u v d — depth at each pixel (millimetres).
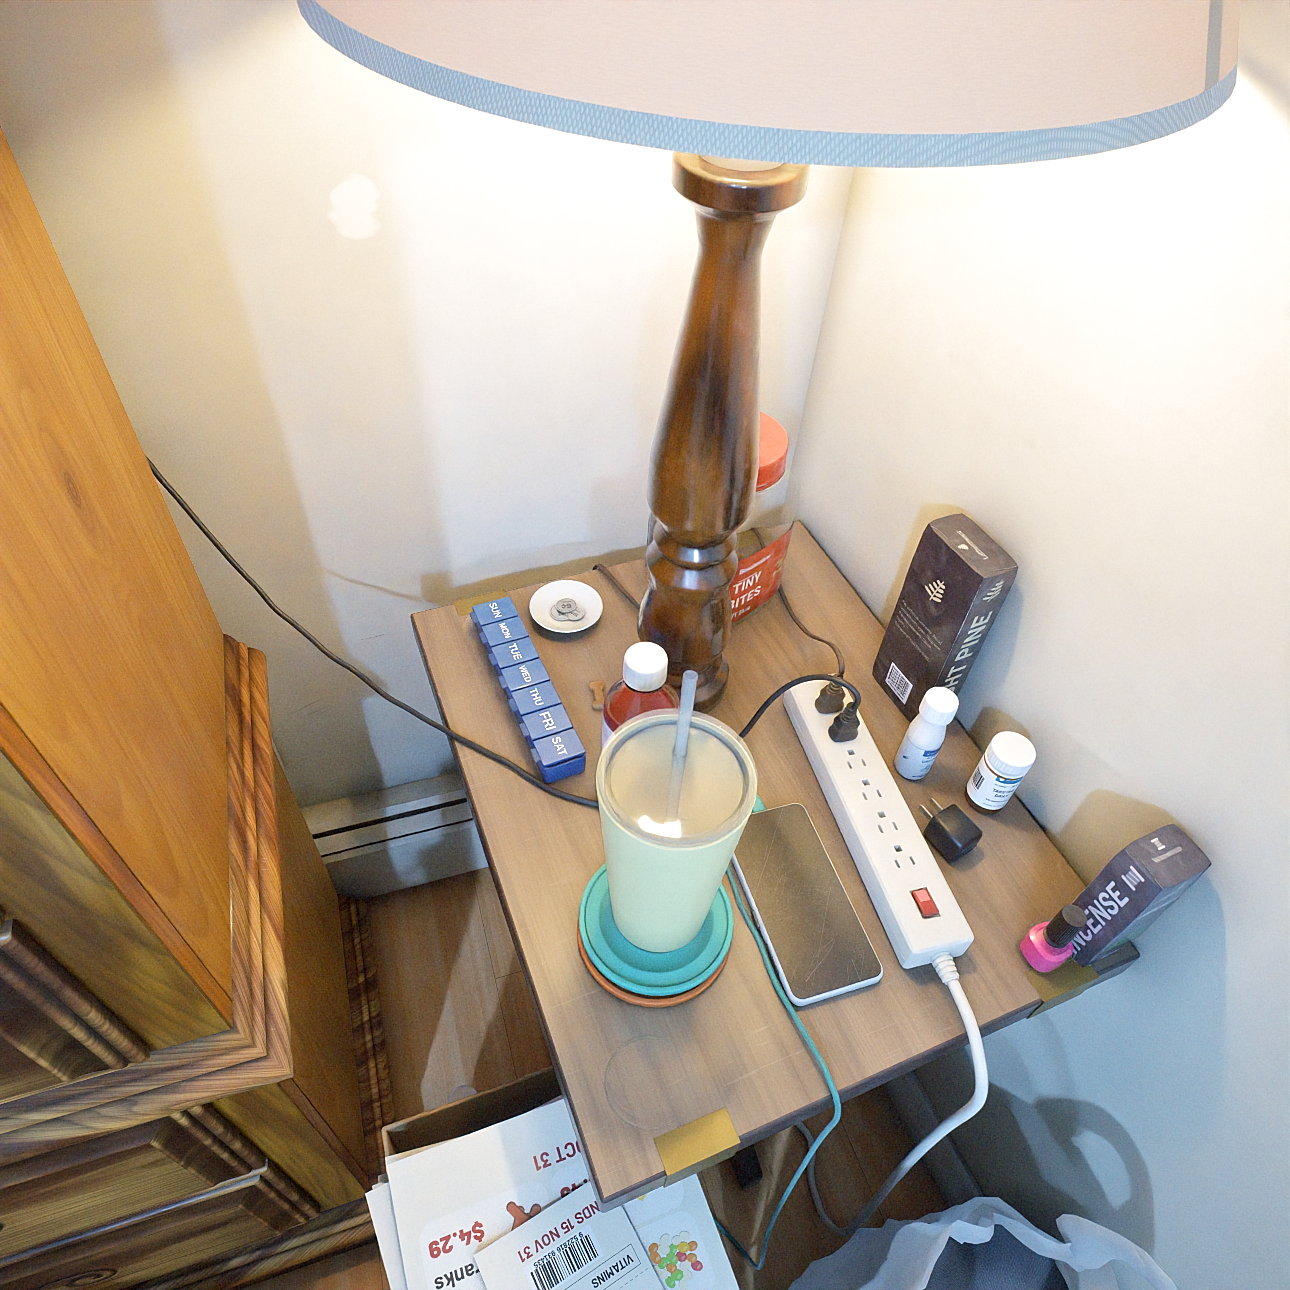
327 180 654
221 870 647
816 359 906
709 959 651
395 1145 786
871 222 772
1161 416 559
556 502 940
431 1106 1128
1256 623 534
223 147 619
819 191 780
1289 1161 611
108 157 602
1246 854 581
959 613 713
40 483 456
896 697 829
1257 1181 642
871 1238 847
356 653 1007
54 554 455
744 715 818
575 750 751
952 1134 1052
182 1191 724
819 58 285
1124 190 543
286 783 992
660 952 652
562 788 756
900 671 810
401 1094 1136
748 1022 634
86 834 422
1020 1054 880
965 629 720
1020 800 781
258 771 755
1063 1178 865
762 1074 611
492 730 792
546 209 718
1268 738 546
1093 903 638
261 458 797
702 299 546
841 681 728
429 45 319
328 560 901
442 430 834
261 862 700
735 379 575
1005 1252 787
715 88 291
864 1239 869
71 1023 500
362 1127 1019
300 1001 825
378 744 1134
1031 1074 871
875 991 654
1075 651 676
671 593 712
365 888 1251
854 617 910
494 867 705
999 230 642
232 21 571
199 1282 938
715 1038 626
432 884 1329
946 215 687
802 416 959
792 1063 617
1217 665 566
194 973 538
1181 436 549
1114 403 588
